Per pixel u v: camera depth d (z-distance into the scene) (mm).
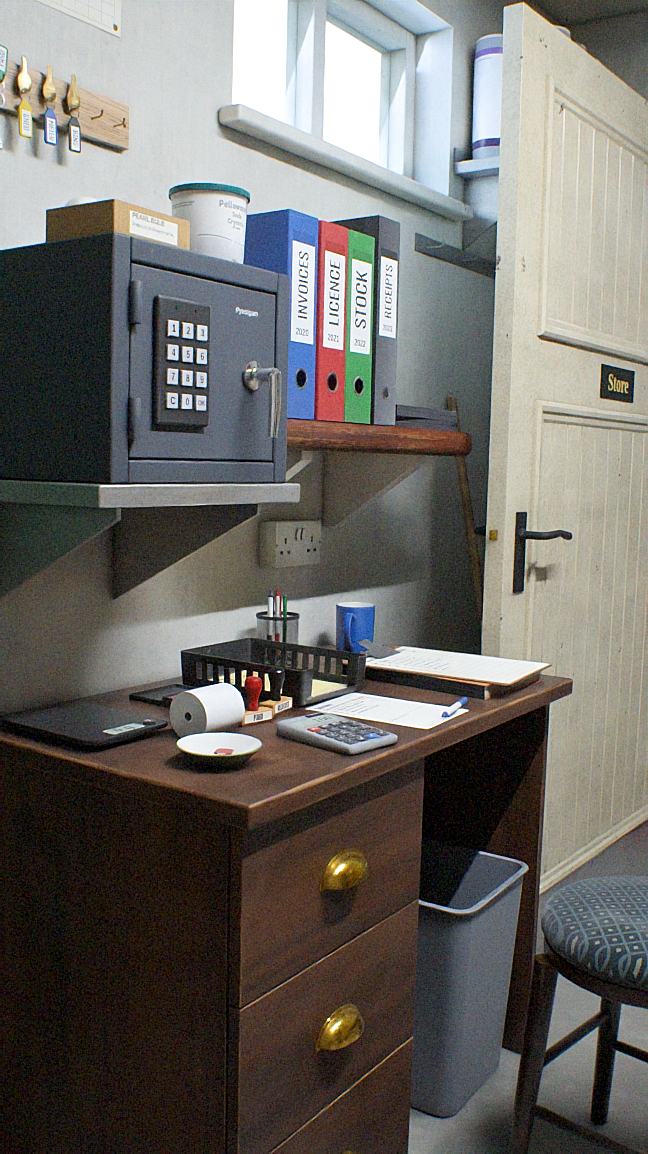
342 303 1748
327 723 1493
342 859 1368
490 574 2071
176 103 1755
